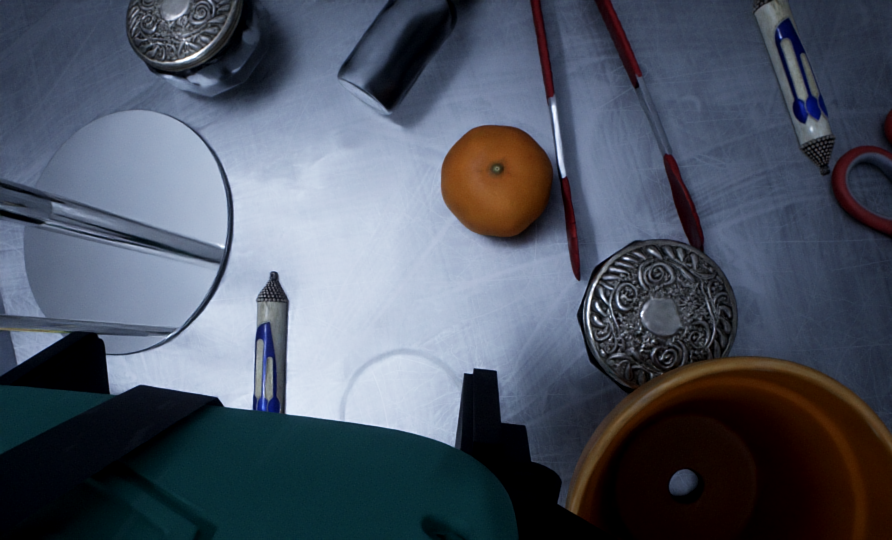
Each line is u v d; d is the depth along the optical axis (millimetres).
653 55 336
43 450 73
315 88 388
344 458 83
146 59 363
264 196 406
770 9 307
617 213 355
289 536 68
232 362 425
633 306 311
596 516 306
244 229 412
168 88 413
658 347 309
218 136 408
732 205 337
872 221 309
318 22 382
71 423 81
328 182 394
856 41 306
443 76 368
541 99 356
